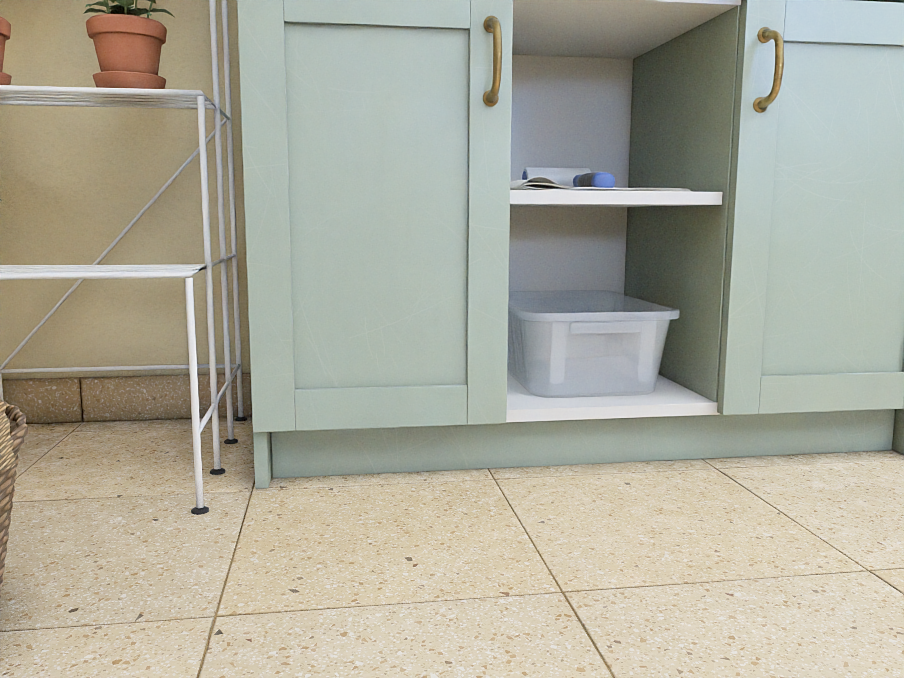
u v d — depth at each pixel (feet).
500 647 2.198
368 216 3.298
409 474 3.649
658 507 3.248
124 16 3.370
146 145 4.384
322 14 3.122
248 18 3.084
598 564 2.719
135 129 4.362
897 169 3.619
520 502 3.300
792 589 2.542
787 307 3.646
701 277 3.824
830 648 2.197
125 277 2.998
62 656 2.148
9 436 2.066
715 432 3.880
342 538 2.930
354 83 3.206
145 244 4.465
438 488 3.464
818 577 2.627
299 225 3.262
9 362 4.456
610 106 4.662
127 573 2.640
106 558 2.754
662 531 3.003
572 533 2.982
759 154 3.482
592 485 3.509
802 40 3.430
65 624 2.312
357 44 3.184
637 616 2.369
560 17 3.661
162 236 4.472
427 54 3.231
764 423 3.912
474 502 3.298
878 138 3.582
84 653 2.163
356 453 3.627
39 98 3.635
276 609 2.405
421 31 3.213
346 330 3.360
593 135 4.674
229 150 4.343
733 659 2.142
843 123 3.545
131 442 4.142
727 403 3.649
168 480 3.557
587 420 3.770
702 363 3.832
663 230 4.254
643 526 3.050
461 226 3.363
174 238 4.483
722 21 3.570
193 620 2.340
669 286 4.192
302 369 3.358
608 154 4.706
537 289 4.772
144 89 3.359
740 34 3.428
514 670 2.087
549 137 4.637
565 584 2.571
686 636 2.258
